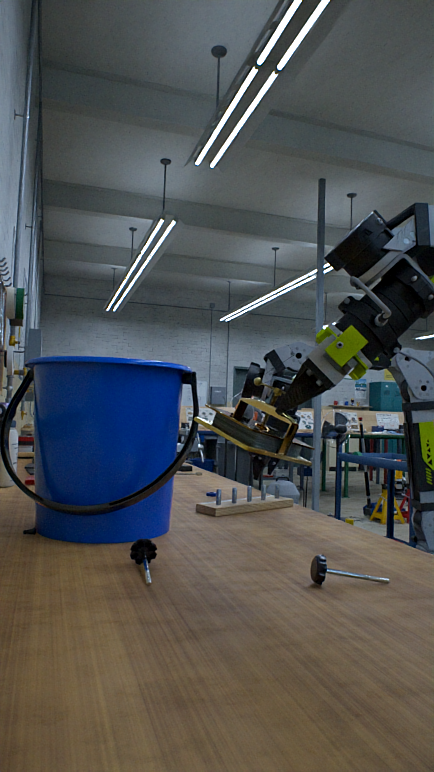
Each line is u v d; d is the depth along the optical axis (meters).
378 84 4.047
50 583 0.573
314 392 0.529
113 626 0.464
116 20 3.466
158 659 0.404
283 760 0.287
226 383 11.102
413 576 0.643
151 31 3.560
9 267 2.551
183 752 0.291
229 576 0.622
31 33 2.350
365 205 6.371
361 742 0.305
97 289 10.373
